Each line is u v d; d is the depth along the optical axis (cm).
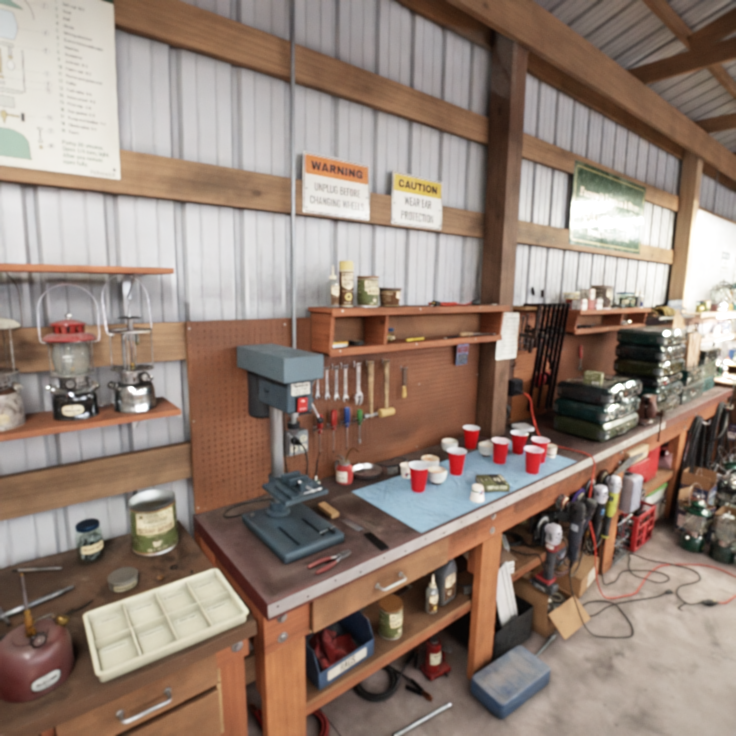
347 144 206.7
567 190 329.9
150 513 150.5
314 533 161.2
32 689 96.4
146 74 152.7
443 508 188.0
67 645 103.7
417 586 216.9
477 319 270.5
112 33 141.5
